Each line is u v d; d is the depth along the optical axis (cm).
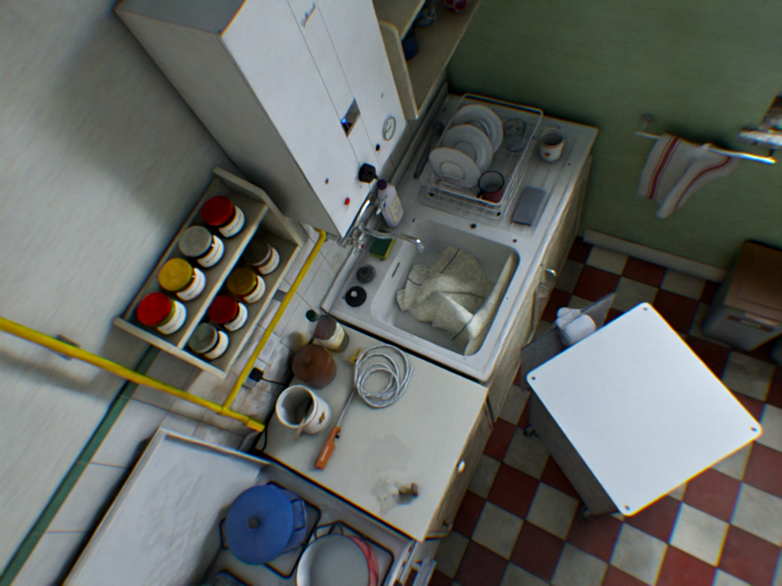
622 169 215.8
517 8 172.1
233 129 108.9
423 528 159.2
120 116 97.8
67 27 85.0
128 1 89.2
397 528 160.8
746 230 214.6
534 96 202.4
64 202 94.2
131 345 119.0
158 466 134.4
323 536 152.6
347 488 168.1
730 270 227.3
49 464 111.1
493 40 187.9
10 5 77.5
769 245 216.3
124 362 119.0
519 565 226.0
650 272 260.8
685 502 222.2
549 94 198.1
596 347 166.8
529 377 167.6
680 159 185.0
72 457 115.7
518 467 240.3
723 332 232.2
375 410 175.5
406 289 205.9
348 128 126.8
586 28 167.0
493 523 234.0
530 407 205.5
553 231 186.7
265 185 129.1
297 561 165.9
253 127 103.7
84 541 126.9
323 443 175.1
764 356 236.6
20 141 84.7
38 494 111.4
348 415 176.8
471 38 191.7
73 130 91.3
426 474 164.7
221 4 84.0
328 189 122.5
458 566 230.6
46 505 114.2
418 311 203.0
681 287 255.1
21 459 104.9
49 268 96.1
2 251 88.1
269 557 152.9
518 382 254.2
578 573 220.7
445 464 164.6
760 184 190.5
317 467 171.0
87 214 98.8
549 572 222.9
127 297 113.4
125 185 103.6
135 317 114.5
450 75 213.4
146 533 138.6
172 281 112.2
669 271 259.1
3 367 95.1
